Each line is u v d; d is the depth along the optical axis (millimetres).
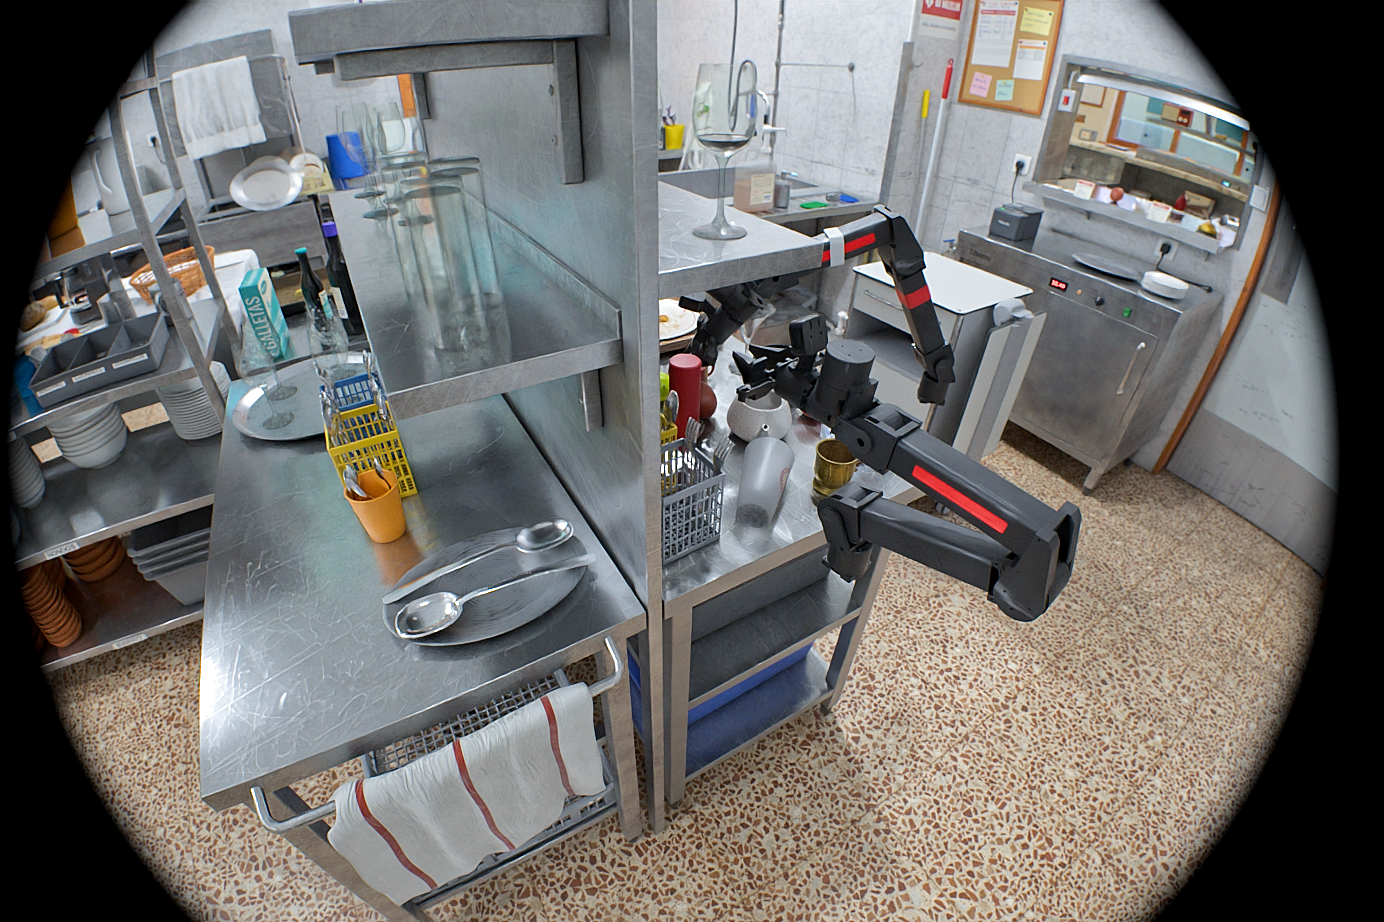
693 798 1407
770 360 875
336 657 739
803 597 1310
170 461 1555
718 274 623
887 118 2708
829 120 3024
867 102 2774
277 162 3240
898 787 1419
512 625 767
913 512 753
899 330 2206
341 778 1413
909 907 1190
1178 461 2417
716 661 1176
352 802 626
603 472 819
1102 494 2353
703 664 1170
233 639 752
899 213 3007
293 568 863
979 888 1211
